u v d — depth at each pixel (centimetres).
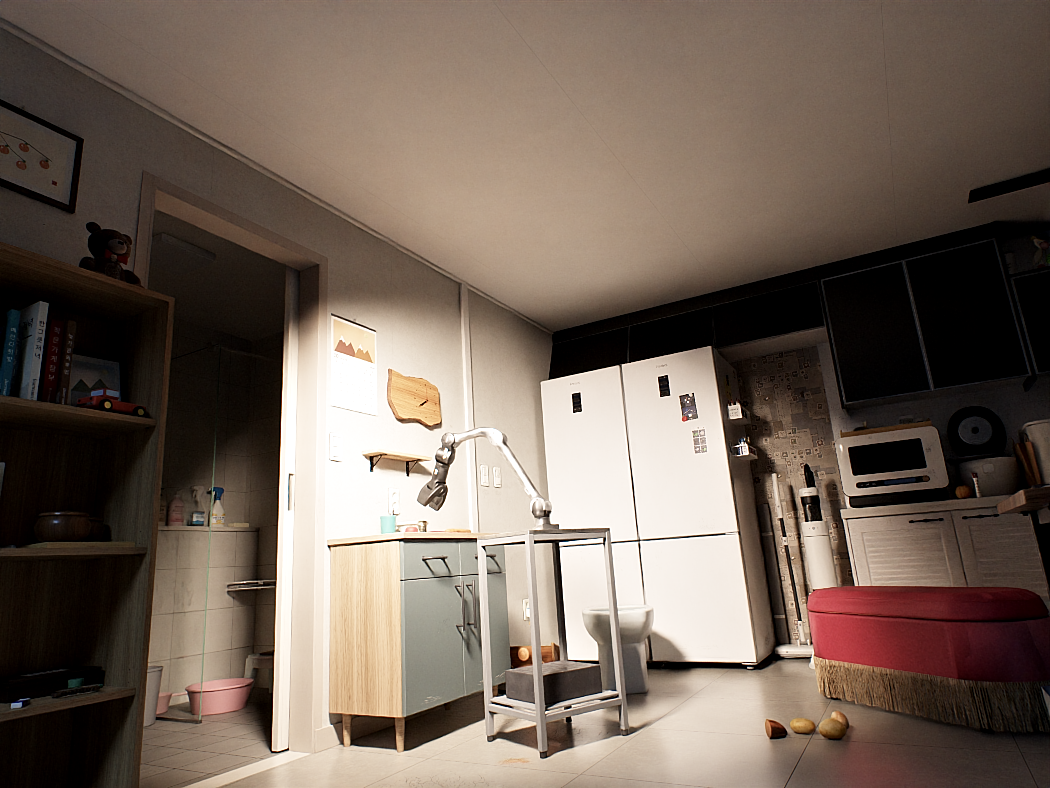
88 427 189.0
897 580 348.0
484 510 386.9
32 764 175.5
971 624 228.7
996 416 379.1
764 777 194.7
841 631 279.2
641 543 409.3
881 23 227.4
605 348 478.9
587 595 420.5
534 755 232.1
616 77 244.8
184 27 210.6
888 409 415.8
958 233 384.9
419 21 214.2
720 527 387.4
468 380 393.1
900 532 351.2
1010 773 185.0
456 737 263.8
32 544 168.0
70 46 215.1
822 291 416.4
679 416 412.3
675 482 405.8
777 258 406.8
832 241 388.7
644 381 428.4
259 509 450.4
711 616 380.6
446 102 252.1
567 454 446.3
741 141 288.0
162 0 200.4
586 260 392.7
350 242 327.0
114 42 214.6
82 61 221.5
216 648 405.8
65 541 169.7
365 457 308.7
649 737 245.6
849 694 274.1
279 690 262.3
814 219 361.1
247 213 274.3
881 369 391.4
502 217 338.0
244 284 395.1
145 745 284.3
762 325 425.9
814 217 358.9
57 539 168.5
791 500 434.3
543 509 269.0
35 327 173.4
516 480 425.0
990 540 331.5
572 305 460.4
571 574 428.7
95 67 224.4
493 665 297.5
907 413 410.2
